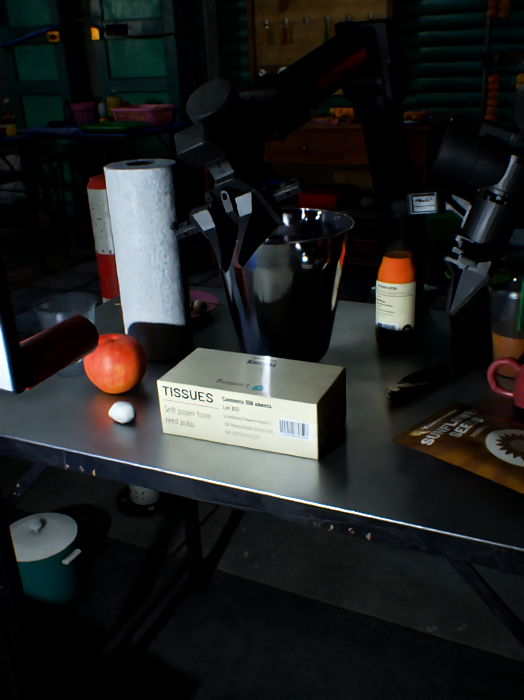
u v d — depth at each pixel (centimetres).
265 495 76.2
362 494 74.6
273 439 82.3
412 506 72.3
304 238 107.7
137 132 378.0
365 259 376.6
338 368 86.8
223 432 84.7
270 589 167.3
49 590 161.7
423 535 69.8
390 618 157.2
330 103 420.5
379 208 121.4
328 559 175.9
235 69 439.5
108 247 169.9
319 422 79.9
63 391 100.5
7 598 109.2
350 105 416.0
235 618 159.4
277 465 80.4
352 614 158.8
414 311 106.5
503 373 97.9
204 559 178.1
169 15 410.4
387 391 95.9
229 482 77.8
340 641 151.9
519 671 142.6
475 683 140.5
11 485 212.7
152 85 431.8
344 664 146.3
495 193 82.4
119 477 84.4
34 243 483.6
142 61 429.8
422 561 173.6
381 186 118.2
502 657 146.0
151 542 185.2
